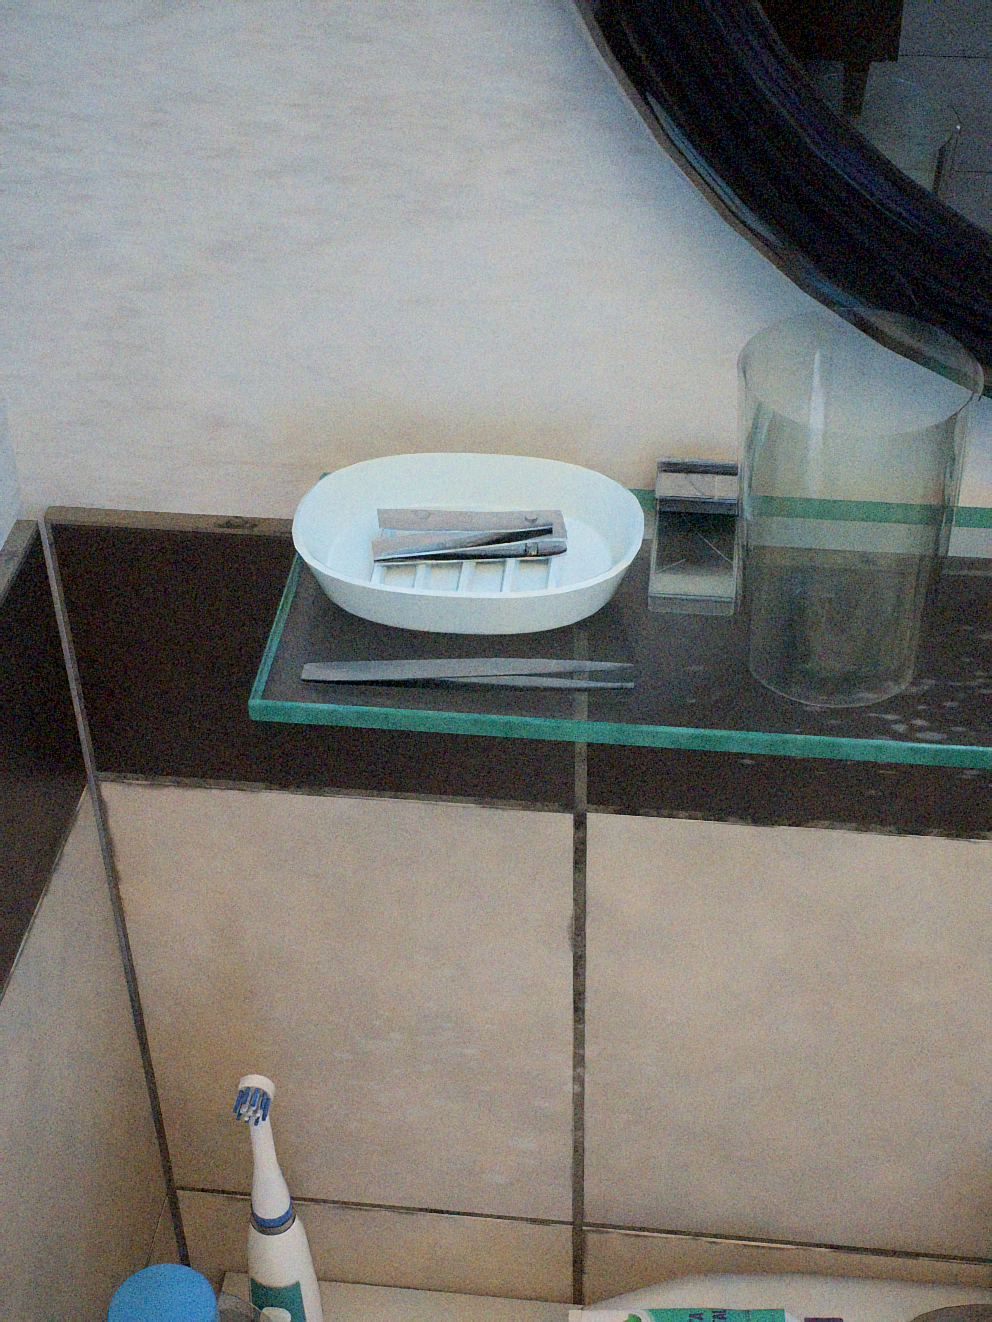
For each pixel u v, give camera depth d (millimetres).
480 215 639
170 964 859
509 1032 860
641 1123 886
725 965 820
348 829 798
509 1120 895
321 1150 924
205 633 745
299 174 637
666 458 672
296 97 622
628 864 792
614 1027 850
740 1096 868
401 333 668
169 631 746
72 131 637
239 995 865
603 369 667
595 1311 902
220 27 611
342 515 653
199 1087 907
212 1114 917
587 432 683
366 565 640
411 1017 861
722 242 634
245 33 611
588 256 643
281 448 702
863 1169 888
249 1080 740
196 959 855
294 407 691
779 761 750
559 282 650
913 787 750
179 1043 890
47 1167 773
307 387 685
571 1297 972
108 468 715
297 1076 894
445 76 612
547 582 627
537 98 613
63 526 723
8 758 703
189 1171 945
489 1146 908
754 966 818
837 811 762
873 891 785
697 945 815
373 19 603
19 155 645
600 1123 890
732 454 682
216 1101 911
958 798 751
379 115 622
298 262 656
